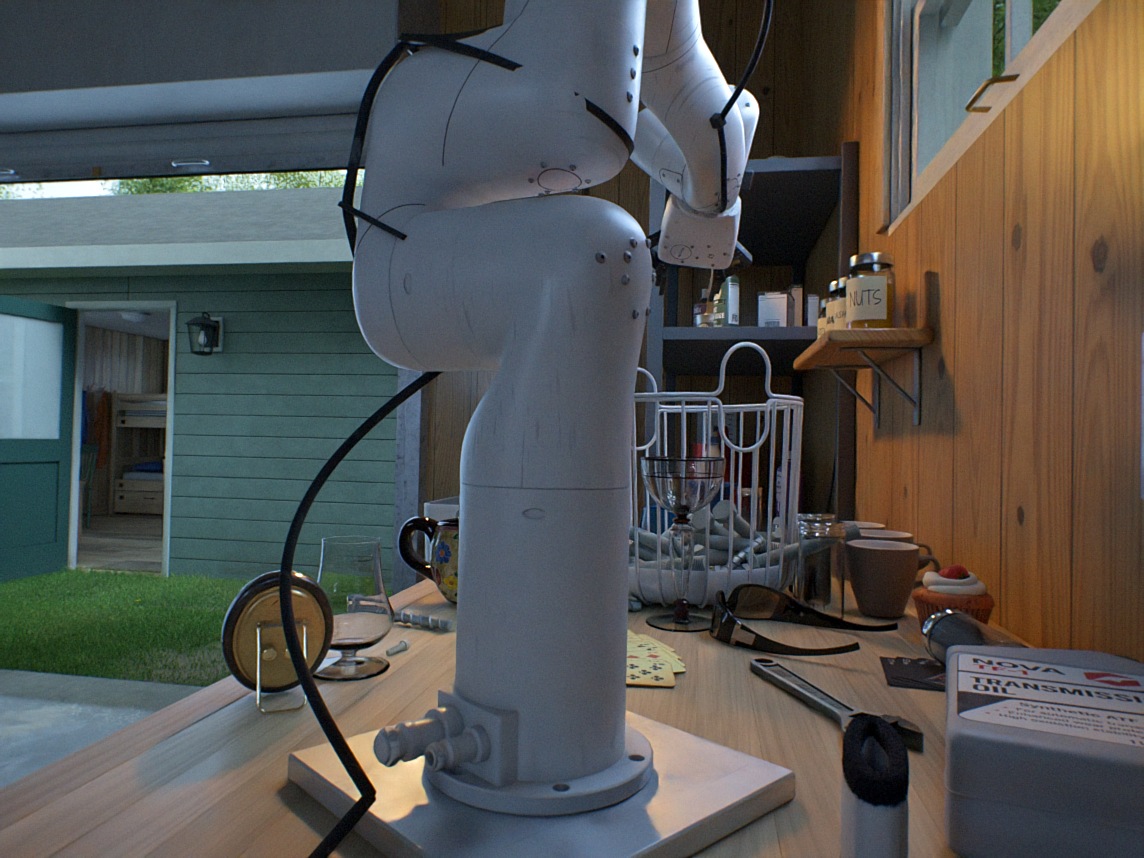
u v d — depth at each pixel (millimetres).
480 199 479
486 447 397
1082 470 680
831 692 611
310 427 5581
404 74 449
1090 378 669
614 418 403
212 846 363
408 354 445
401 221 439
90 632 4104
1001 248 876
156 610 4676
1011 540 833
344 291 5563
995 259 894
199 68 2758
